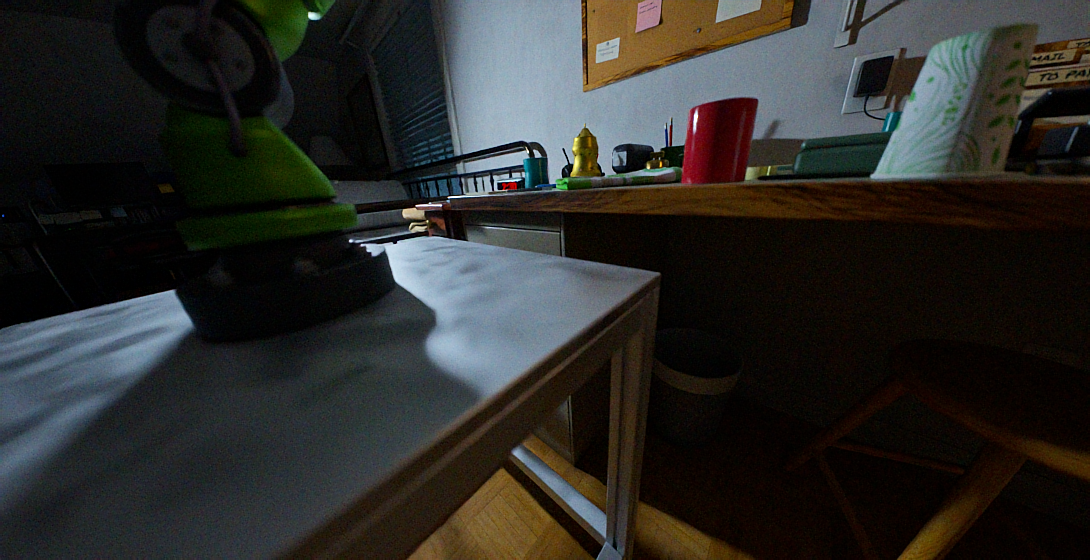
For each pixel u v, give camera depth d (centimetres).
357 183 182.7
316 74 262.0
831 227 68.0
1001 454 32.1
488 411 13.9
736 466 73.0
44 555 8.0
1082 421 30.4
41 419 14.0
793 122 66.6
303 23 22.8
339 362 17.6
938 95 20.9
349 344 19.8
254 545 8.3
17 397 16.0
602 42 89.9
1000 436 31.1
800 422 84.2
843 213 24.5
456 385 14.8
